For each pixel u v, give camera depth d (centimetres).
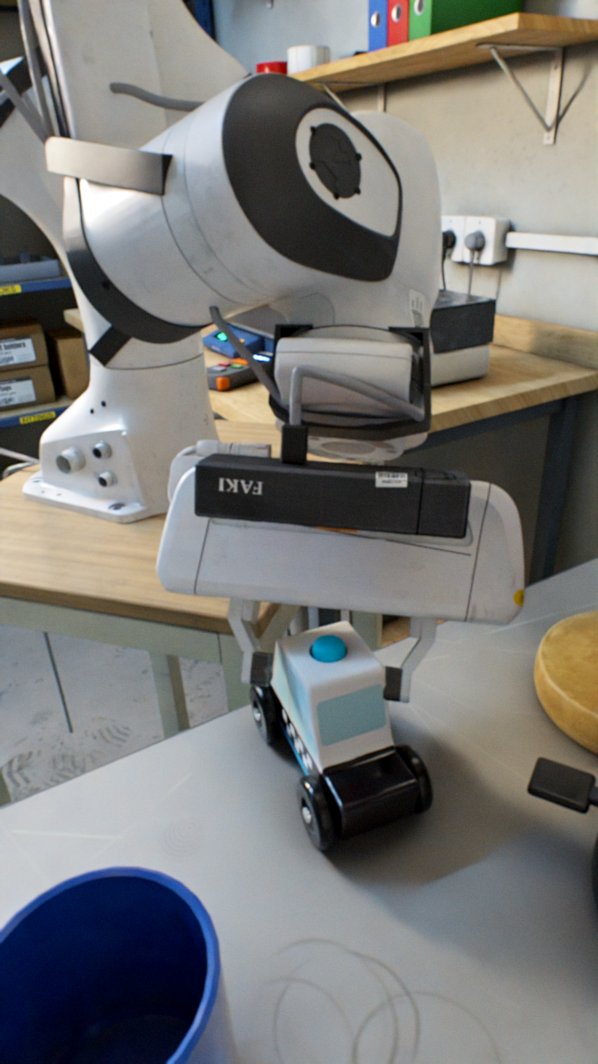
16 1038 24.6
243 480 31.2
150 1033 28.8
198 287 34.9
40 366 229.5
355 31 157.5
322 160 30.7
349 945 32.3
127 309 38.4
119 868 25.5
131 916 26.5
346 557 37.3
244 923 33.4
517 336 137.9
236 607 38.4
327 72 135.2
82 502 69.5
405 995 30.2
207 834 38.0
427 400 35.3
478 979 30.7
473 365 118.7
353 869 35.8
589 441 132.3
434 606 36.4
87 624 57.6
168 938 26.7
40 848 37.7
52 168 39.0
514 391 114.5
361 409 35.7
